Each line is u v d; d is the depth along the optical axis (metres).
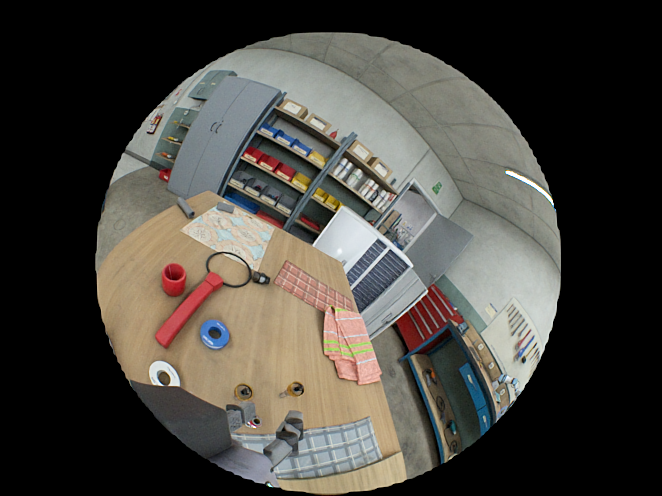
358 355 0.385
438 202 2.582
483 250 1.930
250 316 0.327
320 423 0.212
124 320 0.105
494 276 1.631
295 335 0.365
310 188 1.864
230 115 1.176
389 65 0.736
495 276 1.615
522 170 0.603
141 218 0.899
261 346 0.289
